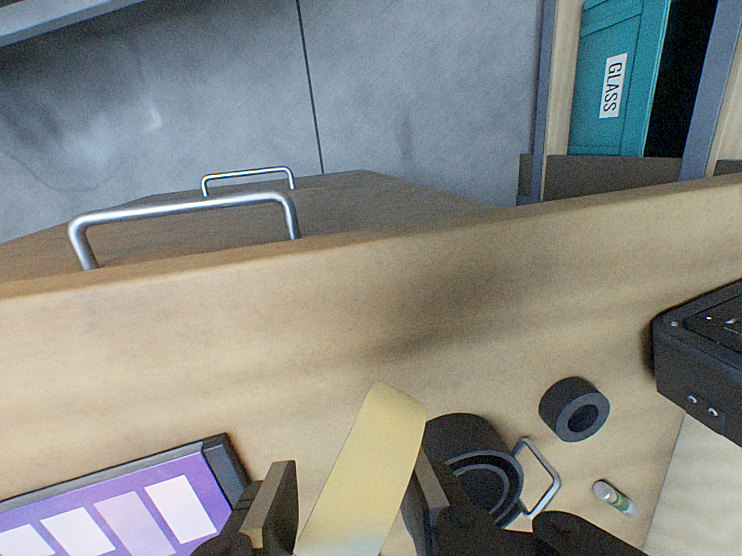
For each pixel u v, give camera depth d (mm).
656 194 214
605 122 792
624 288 226
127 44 743
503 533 76
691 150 577
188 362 178
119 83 763
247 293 172
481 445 207
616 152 773
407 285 190
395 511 86
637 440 288
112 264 246
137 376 175
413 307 196
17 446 174
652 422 284
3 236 815
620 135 762
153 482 187
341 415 212
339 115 881
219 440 192
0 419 168
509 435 251
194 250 260
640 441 289
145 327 167
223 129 837
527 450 261
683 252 226
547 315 220
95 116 774
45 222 824
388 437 95
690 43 846
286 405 200
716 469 271
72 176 804
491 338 216
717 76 526
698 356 202
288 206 249
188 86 792
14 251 325
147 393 179
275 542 82
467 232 187
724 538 274
